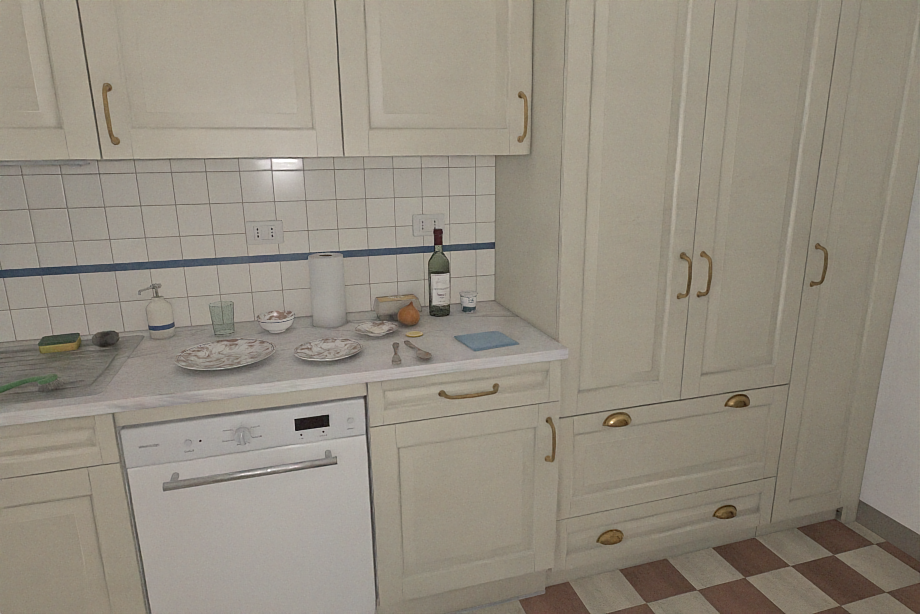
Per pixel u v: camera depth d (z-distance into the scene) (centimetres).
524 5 168.0
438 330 184.5
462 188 208.6
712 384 192.7
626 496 193.3
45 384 139.4
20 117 140.2
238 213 189.0
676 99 165.2
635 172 166.3
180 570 152.7
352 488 161.5
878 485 222.9
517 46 170.1
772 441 206.7
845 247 195.6
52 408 130.3
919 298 202.7
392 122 165.6
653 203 170.4
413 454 163.9
